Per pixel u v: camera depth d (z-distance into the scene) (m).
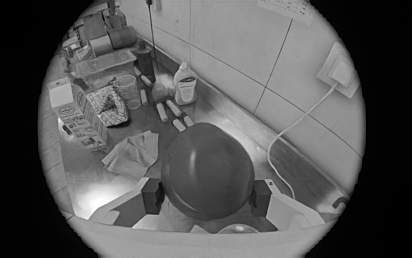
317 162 0.398
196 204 0.066
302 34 0.285
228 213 0.066
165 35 0.750
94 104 0.572
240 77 0.493
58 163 1.224
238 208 0.070
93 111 0.451
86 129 0.423
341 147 0.321
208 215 0.066
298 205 0.067
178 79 0.552
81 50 0.977
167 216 0.371
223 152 0.067
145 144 0.501
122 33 0.774
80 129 0.414
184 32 0.612
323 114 0.329
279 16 0.303
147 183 0.089
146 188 0.084
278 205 0.074
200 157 0.066
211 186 0.062
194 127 0.082
